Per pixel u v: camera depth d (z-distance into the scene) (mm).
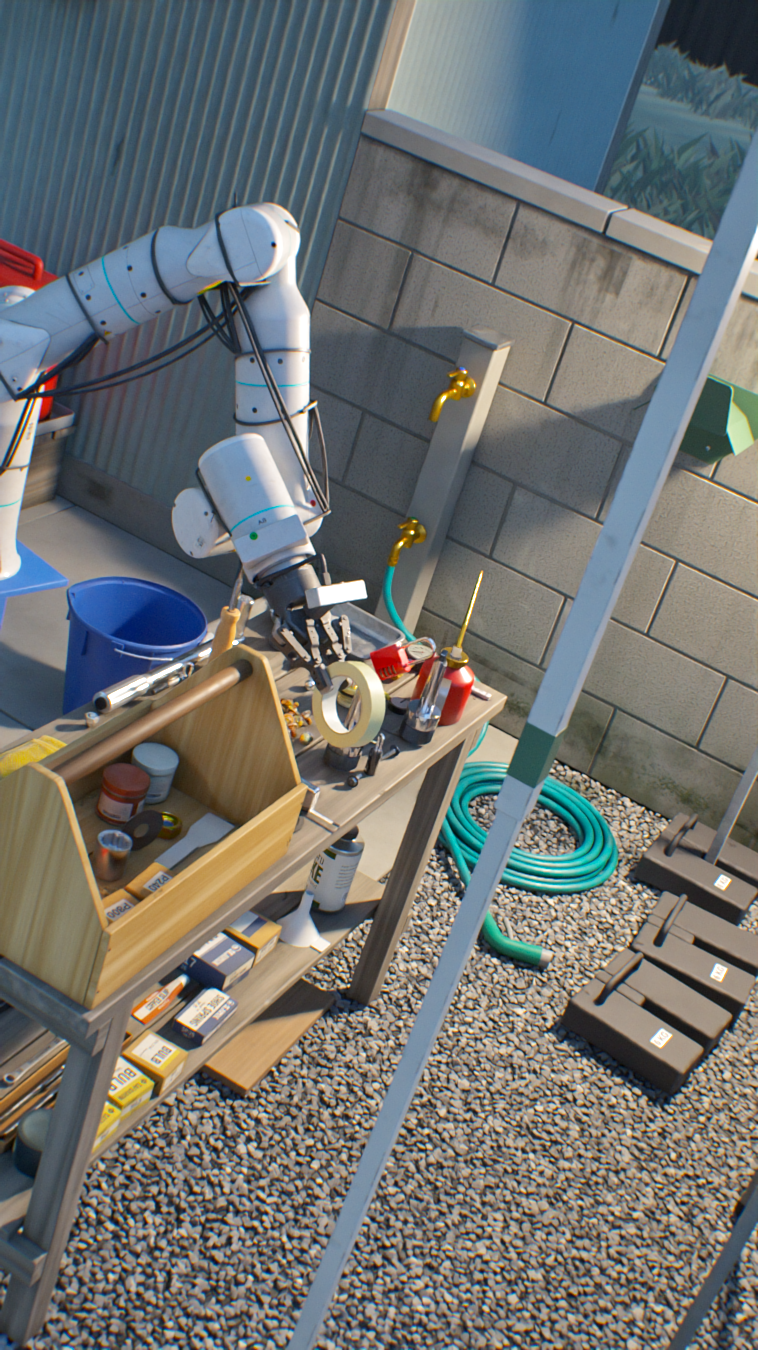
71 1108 1930
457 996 2996
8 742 3263
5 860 1774
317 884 2722
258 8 3599
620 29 4614
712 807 3685
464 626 2534
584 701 3751
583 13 4341
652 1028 2969
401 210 3588
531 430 3606
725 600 3520
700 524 3493
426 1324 2343
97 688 3281
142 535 4184
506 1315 2399
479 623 3815
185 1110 2564
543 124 4449
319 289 3740
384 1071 2770
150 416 4068
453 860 3368
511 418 3619
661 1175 2740
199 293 2268
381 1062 2787
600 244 3406
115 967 1794
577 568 3657
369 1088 2715
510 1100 2798
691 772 3682
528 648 3776
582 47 4444
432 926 3148
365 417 3787
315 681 2217
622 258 3394
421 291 3625
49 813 1723
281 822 2063
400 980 2985
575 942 3237
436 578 3831
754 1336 2493
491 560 3752
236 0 3621
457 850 3329
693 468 3462
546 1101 2818
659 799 3740
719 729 3618
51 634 3665
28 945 1800
